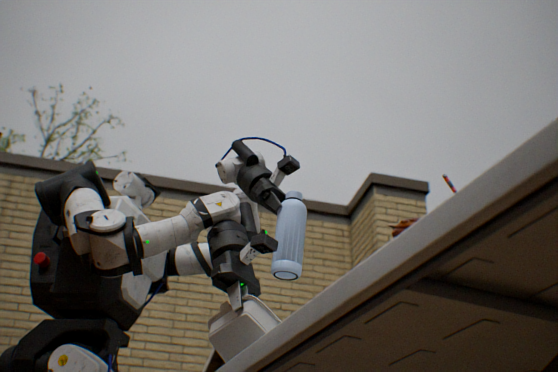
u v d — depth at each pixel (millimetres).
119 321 1662
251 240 1367
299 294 5865
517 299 894
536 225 743
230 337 1361
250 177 1666
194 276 5693
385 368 1211
